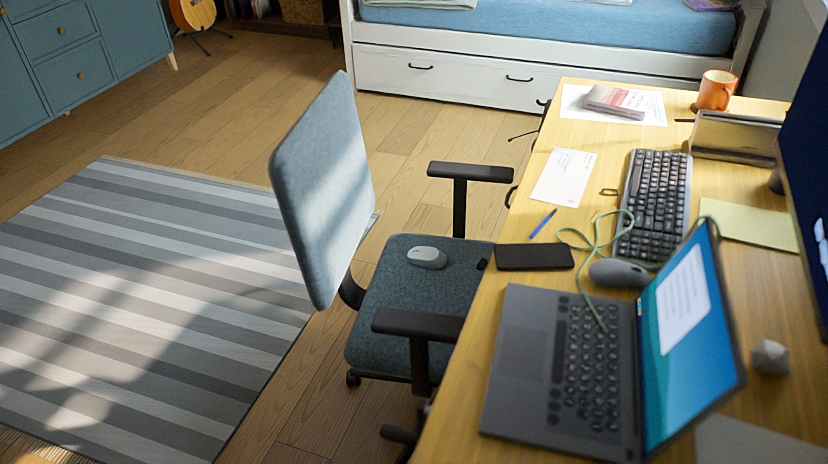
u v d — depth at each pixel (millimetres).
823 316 754
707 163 1361
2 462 1608
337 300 2068
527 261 1095
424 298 1397
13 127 2776
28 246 2350
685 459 784
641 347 895
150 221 2461
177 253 2289
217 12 4408
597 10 2729
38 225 2460
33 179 2760
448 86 3160
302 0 4254
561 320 972
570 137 1474
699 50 2658
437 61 3093
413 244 1568
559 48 2842
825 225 808
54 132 3127
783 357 861
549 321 971
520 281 1065
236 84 3553
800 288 1032
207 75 3673
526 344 933
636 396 846
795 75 1917
